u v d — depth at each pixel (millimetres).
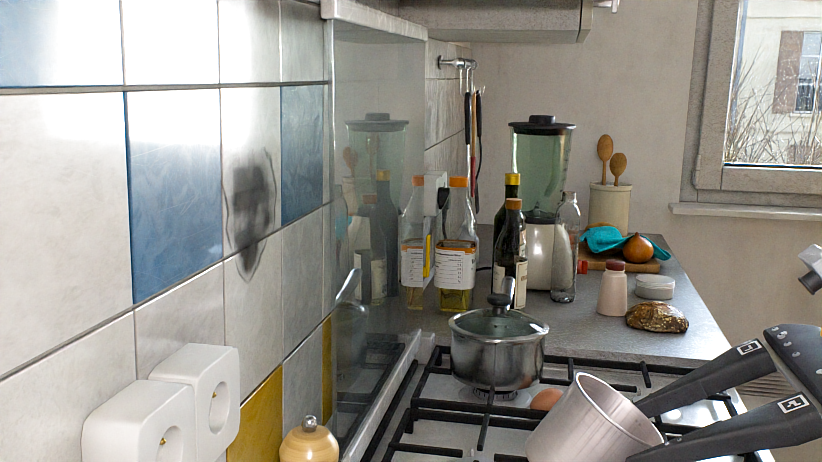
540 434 680
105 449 503
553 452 660
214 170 674
